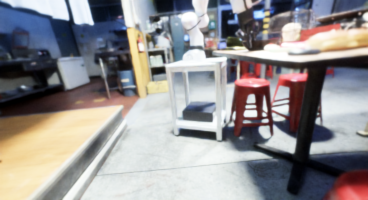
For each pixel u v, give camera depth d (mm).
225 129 1520
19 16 3729
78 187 921
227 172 1006
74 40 5551
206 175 1000
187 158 1174
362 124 1387
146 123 1815
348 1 3909
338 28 853
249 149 1201
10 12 3554
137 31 2792
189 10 5522
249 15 680
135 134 1593
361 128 1333
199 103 1577
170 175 1028
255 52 685
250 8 673
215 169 1041
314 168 951
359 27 763
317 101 846
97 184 1011
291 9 5612
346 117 1519
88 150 1090
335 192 375
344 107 1722
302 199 798
